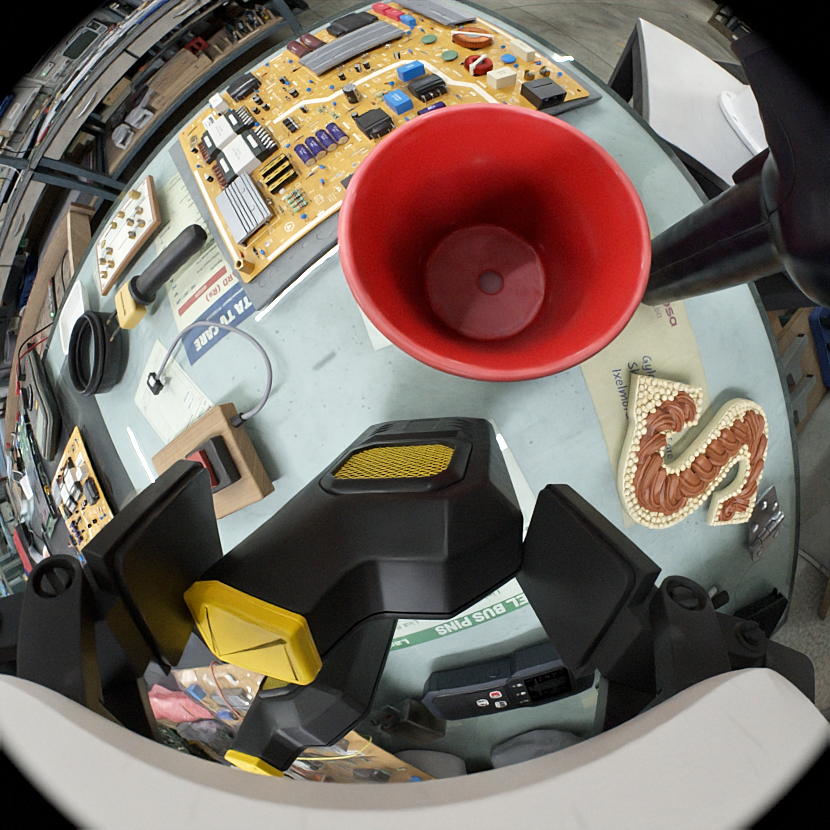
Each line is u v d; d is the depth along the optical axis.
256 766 0.074
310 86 0.155
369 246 0.109
